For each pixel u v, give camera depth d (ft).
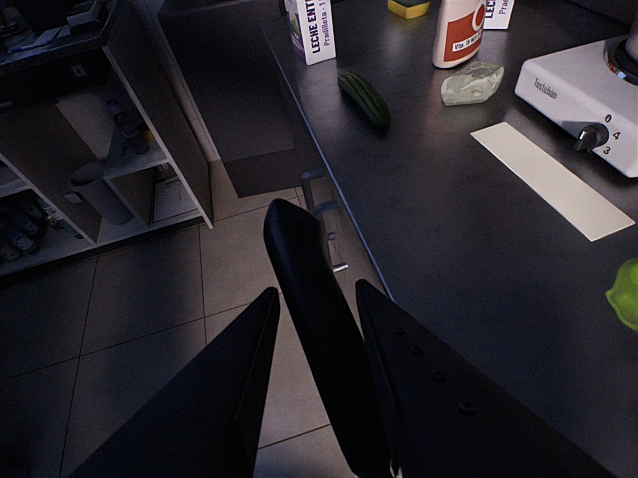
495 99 1.721
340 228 2.178
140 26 4.661
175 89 5.416
